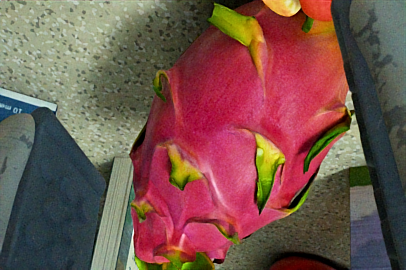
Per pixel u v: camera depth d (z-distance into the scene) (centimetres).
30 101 32.0
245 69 19.8
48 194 6.8
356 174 31.5
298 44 20.4
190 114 20.5
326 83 20.4
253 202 20.7
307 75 20.1
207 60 20.7
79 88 30.8
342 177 33.0
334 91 20.8
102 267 32.1
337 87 20.9
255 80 19.7
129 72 28.9
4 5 26.7
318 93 20.3
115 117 32.3
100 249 32.7
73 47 28.2
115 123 32.8
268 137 19.7
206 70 20.6
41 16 26.8
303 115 20.1
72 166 7.4
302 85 20.0
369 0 5.3
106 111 32.0
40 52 29.0
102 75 29.5
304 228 38.7
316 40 20.7
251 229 22.1
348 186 33.6
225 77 20.0
